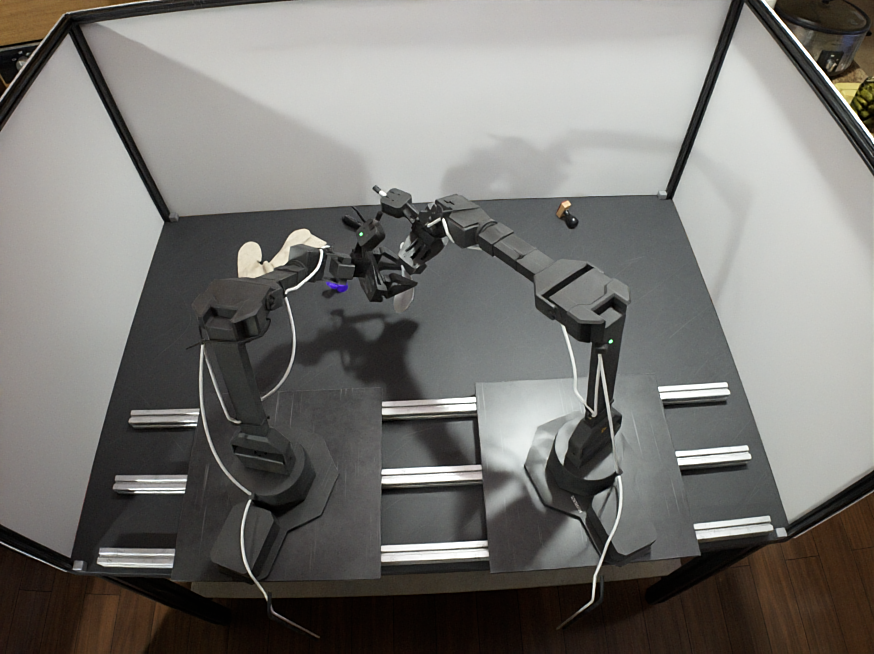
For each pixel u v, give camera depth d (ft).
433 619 5.576
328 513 3.445
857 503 6.117
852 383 2.859
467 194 5.068
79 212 3.717
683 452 3.659
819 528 5.979
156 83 3.983
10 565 5.776
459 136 4.557
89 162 3.840
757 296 3.796
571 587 5.733
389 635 5.489
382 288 3.681
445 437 3.854
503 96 4.274
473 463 3.747
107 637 5.404
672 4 3.704
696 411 3.933
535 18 3.775
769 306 3.653
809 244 3.187
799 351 3.337
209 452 3.669
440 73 4.091
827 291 3.046
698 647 5.352
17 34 3.904
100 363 3.921
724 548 3.443
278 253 4.789
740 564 5.802
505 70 4.095
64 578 5.728
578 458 3.184
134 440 3.840
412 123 4.434
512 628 5.517
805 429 3.290
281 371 4.152
